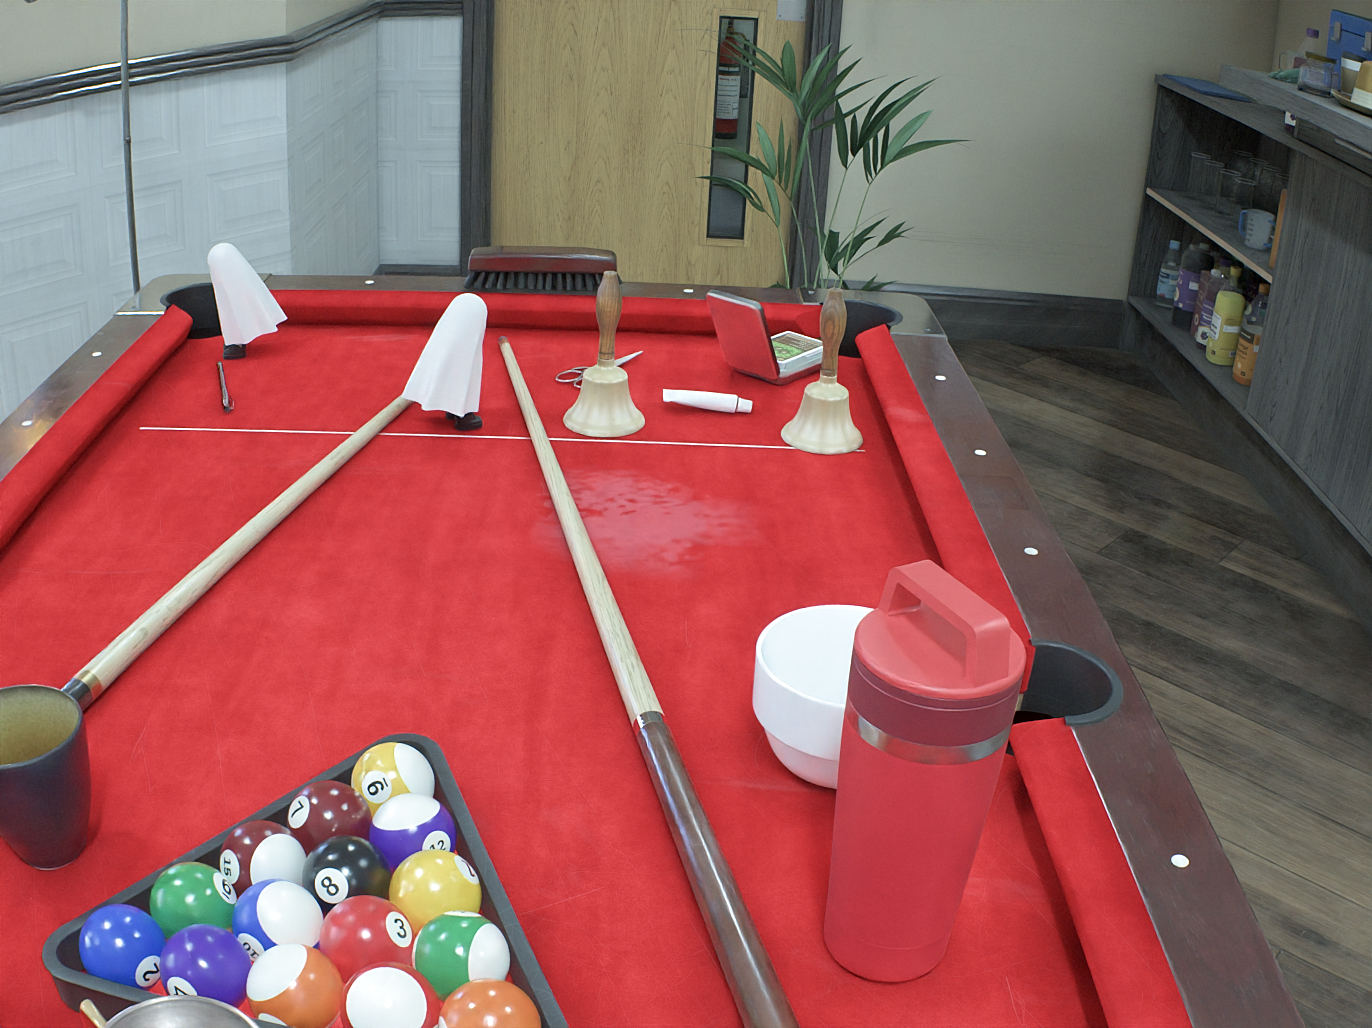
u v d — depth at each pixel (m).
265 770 0.805
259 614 0.971
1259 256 3.121
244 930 0.628
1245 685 2.330
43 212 2.336
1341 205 2.575
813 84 2.641
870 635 0.615
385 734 0.850
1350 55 2.386
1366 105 2.234
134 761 0.798
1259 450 3.119
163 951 0.602
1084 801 0.764
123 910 0.613
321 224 3.096
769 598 1.039
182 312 1.479
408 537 1.095
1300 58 2.740
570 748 0.852
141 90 2.399
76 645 0.911
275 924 0.627
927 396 1.348
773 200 2.850
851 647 0.879
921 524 1.169
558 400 1.380
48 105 2.251
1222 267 3.613
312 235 3.016
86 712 0.839
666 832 0.782
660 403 1.388
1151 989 0.622
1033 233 3.881
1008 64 3.636
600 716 0.886
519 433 1.299
